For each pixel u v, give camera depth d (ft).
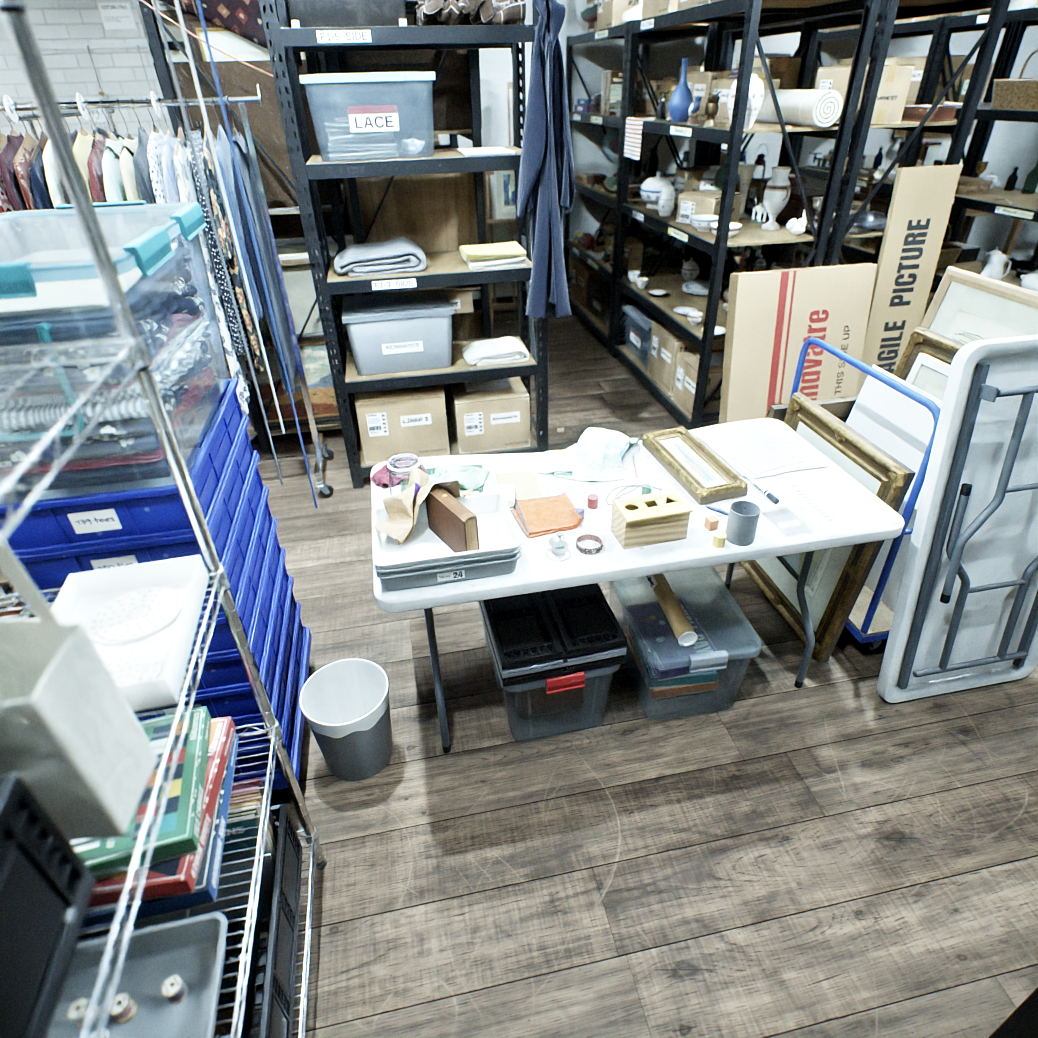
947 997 5.046
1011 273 15.283
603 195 15.963
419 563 5.335
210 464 5.054
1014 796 6.427
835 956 5.299
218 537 5.014
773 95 9.743
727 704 7.454
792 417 8.282
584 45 17.505
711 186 13.607
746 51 9.312
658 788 6.591
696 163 14.939
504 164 9.312
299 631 7.515
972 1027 4.884
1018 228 20.565
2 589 5.126
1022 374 5.943
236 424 5.978
